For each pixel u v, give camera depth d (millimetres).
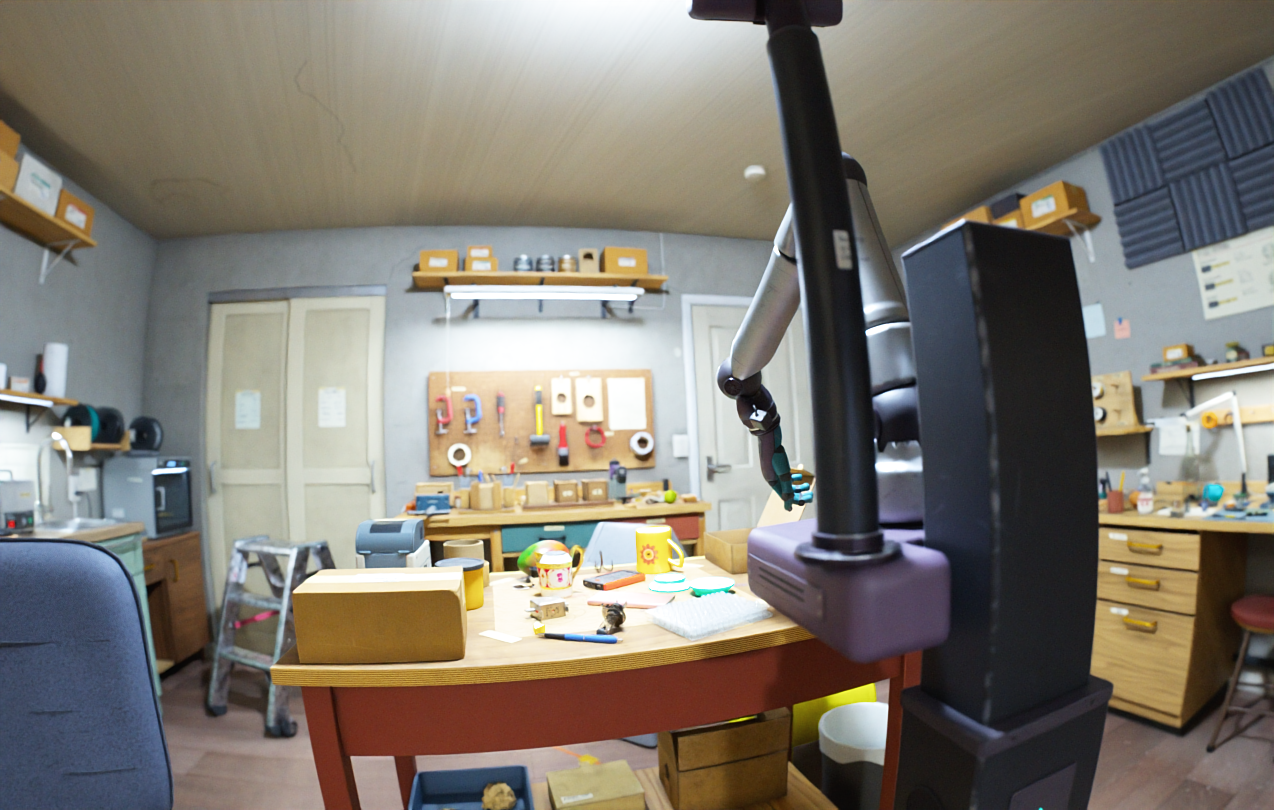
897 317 566
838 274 414
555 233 3106
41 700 430
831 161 423
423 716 691
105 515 2011
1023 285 378
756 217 3055
